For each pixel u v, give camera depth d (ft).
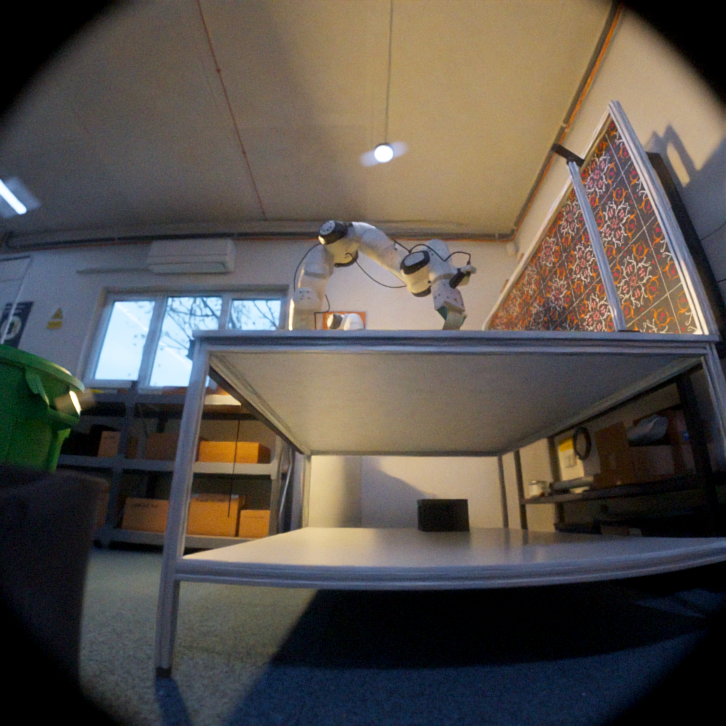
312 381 3.818
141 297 12.437
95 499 1.254
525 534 5.098
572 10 6.627
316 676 2.287
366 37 7.545
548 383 3.814
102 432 9.153
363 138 10.001
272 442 10.353
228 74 8.248
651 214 3.595
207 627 3.184
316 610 4.021
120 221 12.800
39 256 12.826
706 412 5.041
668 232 3.282
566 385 3.873
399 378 3.708
